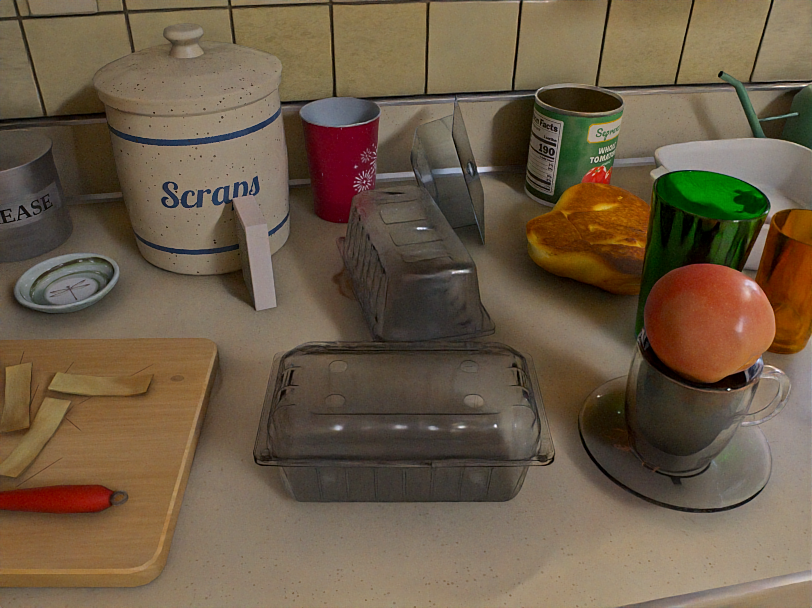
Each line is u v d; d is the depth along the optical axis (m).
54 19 0.732
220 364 0.600
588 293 0.694
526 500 0.486
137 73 0.621
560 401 0.567
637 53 0.870
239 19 0.767
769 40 0.890
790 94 0.930
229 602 0.420
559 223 0.704
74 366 0.567
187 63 0.636
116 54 0.764
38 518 0.445
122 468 0.481
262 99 0.649
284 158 0.713
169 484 0.470
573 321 0.656
